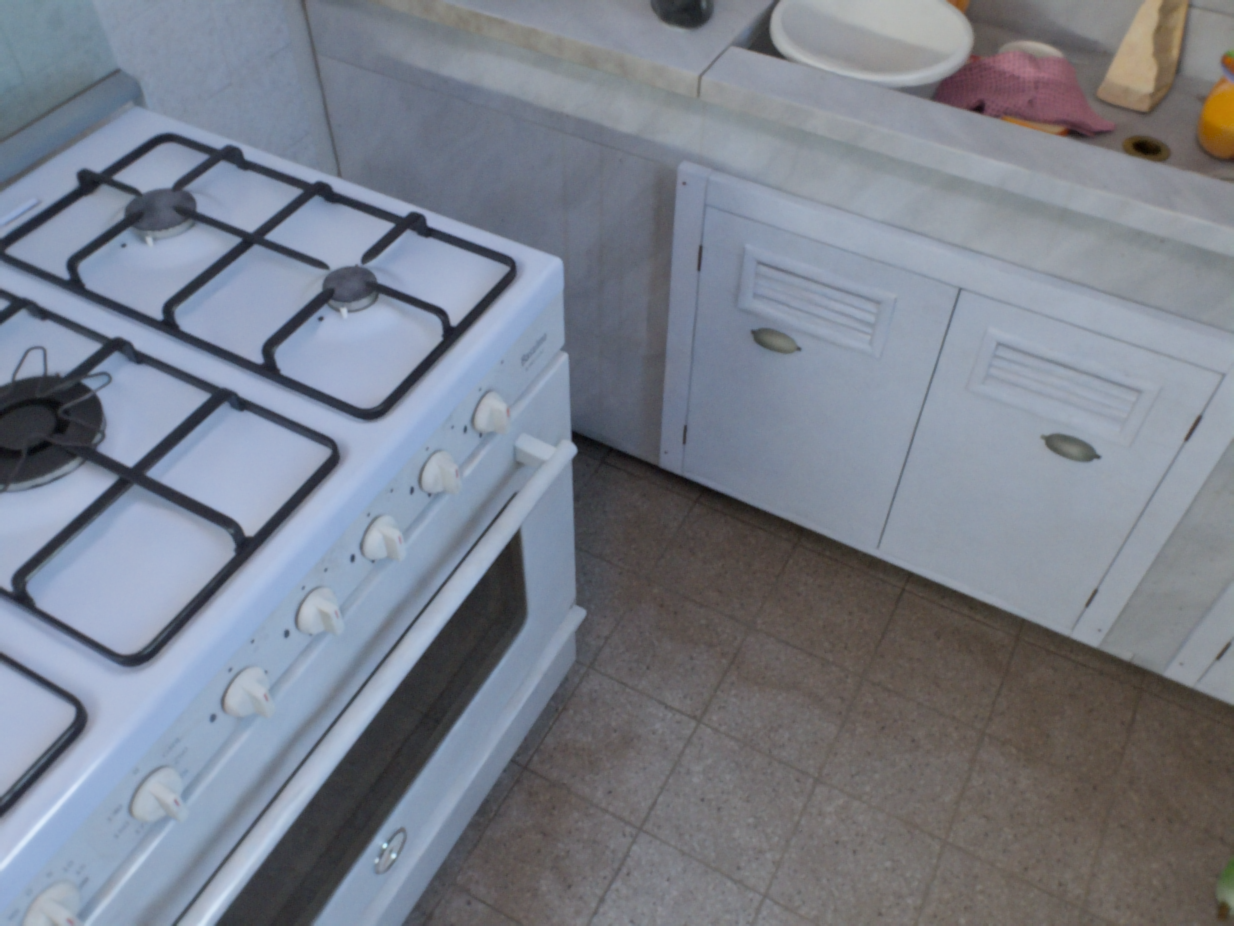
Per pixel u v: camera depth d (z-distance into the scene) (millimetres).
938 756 1758
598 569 1991
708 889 1615
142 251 1135
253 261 1138
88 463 944
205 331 1067
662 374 1834
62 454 927
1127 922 1591
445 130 1700
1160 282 1294
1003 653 1885
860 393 1612
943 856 1652
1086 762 1754
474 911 1591
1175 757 1762
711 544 2031
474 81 1604
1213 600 1580
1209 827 1686
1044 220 1313
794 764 1746
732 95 1355
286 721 974
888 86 1371
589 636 1898
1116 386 1393
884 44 1561
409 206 1192
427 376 1021
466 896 1605
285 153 1753
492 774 1571
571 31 1426
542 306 1133
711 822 1682
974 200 1340
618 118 1521
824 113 1310
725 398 1761
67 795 753
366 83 1715
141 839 863
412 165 1790
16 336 1060
